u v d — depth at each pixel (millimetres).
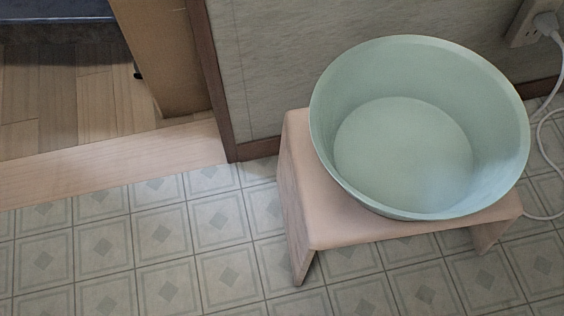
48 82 985
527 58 807
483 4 660
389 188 616
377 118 666
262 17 586
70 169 887
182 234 821
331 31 637
